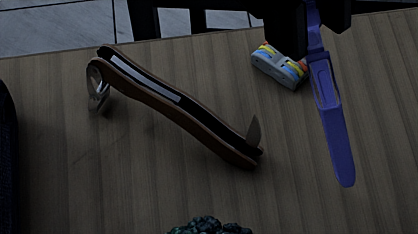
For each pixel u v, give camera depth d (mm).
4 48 1737
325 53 397
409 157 515
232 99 546
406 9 585
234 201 502
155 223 495
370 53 564
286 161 517
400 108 537
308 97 544
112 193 508
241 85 552
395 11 584
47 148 529
